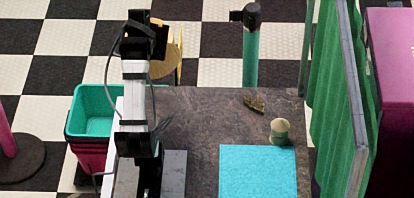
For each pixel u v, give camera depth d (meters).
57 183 3.190
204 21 3.934
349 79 1.330
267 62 3.700
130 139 1.753
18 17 3.988
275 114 2.292
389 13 1.783
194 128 2.258
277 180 2.106
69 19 3.968
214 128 2.256
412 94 1.590
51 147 3.334
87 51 3.784
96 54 3.767
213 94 2.358
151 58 1.904
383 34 1.729
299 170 2.135
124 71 1.709
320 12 2.018
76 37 3.863
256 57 2.711
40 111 3.493
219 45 3.797
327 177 1.890
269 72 3.649
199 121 2.278
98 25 3.928
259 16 2.549
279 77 3.623
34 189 3.169
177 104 2.330
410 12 1.784
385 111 1.598
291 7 4.003
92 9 4.024
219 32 3.869
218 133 2.241
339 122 1.714
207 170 2.142
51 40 3.850
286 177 2.113
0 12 4.021
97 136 2.899
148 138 1.688
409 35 1.725
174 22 3.933
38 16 3.990
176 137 2.233
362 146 1.219
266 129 2.249
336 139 1.661
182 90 2.374
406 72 1.638
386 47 1.697
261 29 3.879
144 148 1.723
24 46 3.821
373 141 1.283
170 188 2.080
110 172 2.109
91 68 3.694
